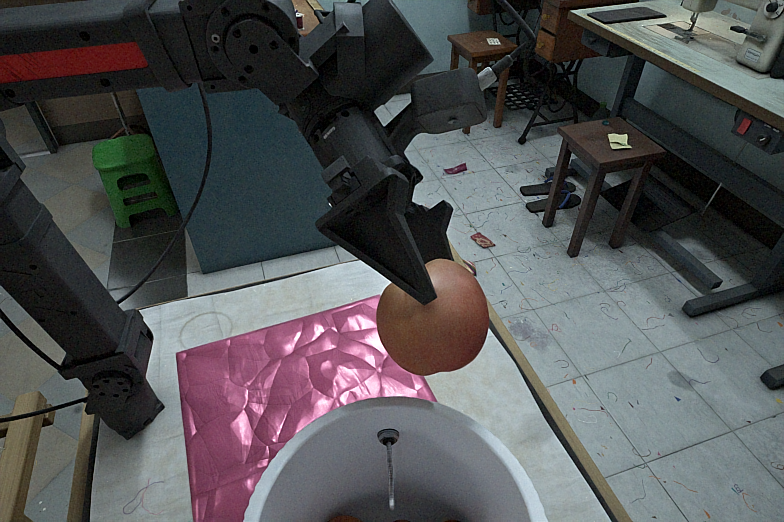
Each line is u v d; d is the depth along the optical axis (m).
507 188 2.405
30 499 1.339
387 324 0.331
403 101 3.129
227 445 0.582
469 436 0.371
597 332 1.743
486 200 2.334
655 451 1.420
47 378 1.625
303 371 0.657
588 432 1.466
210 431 0.595
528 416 0.606
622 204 2.103
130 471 0.561
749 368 1.625
